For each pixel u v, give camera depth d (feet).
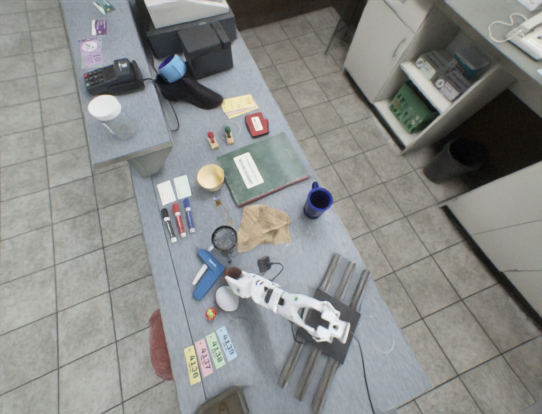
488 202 4.774
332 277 2.356
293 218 2.652
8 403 4.424
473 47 5.327
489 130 5.586
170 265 2.436
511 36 3.819
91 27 2.968
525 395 4.605
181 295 2.333
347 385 2.083
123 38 2.917
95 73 2.493
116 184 6.063
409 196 6.080
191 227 2.534
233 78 3.444
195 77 3.351
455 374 4.678
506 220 4.608
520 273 4.751
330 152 6.543
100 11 3.082
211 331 2.217
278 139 2.978
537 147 4.970
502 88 4.979
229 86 3.384
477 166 5.267
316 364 2.134
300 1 8.373
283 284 2.386
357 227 5.743
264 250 2.512
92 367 4.606
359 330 2.243
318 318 1.483
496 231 4.843
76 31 2.932
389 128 6.760
